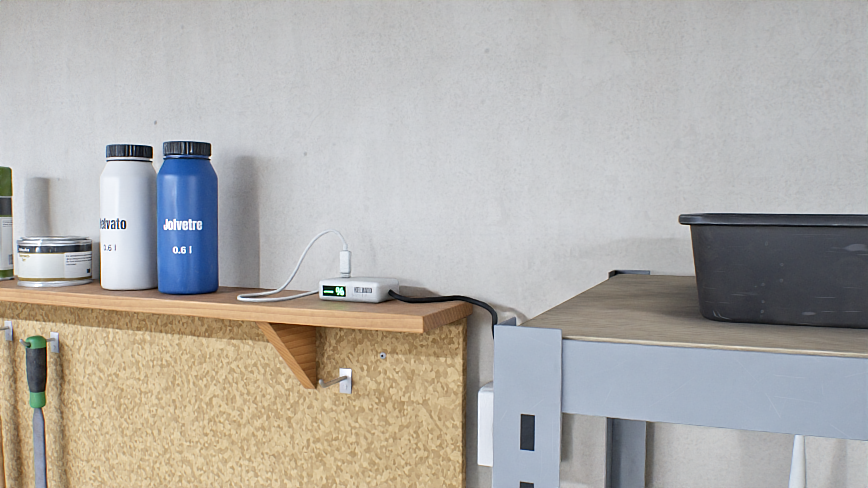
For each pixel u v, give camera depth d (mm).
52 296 941
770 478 773
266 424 962
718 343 382
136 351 1039
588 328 431
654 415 389
